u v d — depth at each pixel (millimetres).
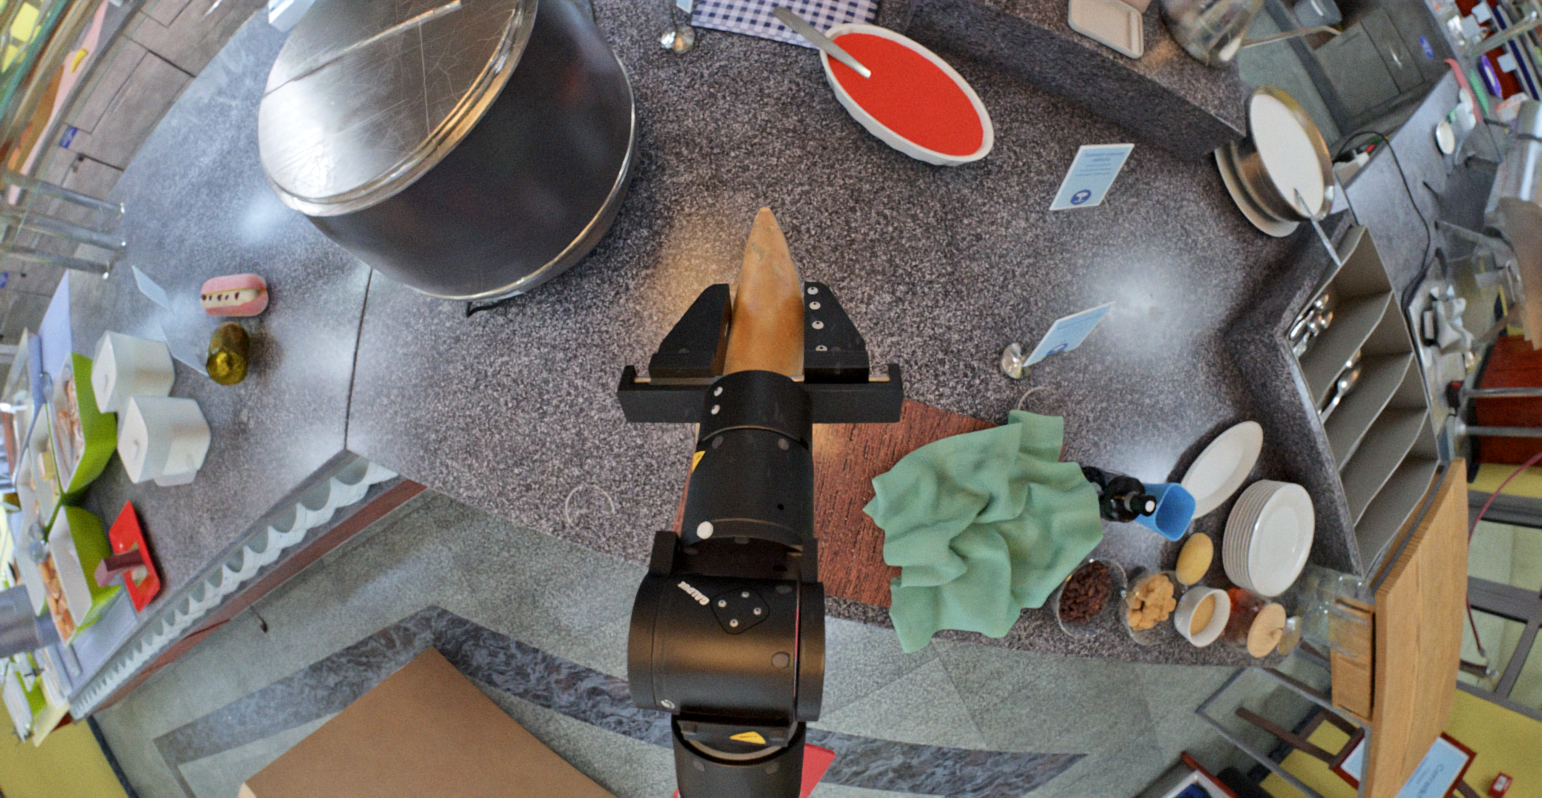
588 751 1506
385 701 1160
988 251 655
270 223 659
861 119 622
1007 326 652
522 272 487
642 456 646
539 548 1532
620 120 471
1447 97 683
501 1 302
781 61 664
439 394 649
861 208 657
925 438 643
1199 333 652
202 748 1477
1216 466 639
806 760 603
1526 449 1032
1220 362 650
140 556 628
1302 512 570
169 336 519
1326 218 603
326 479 796
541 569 1530
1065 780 1497
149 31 889
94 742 1324
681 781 194
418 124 298
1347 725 1015
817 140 660
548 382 649
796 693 190
